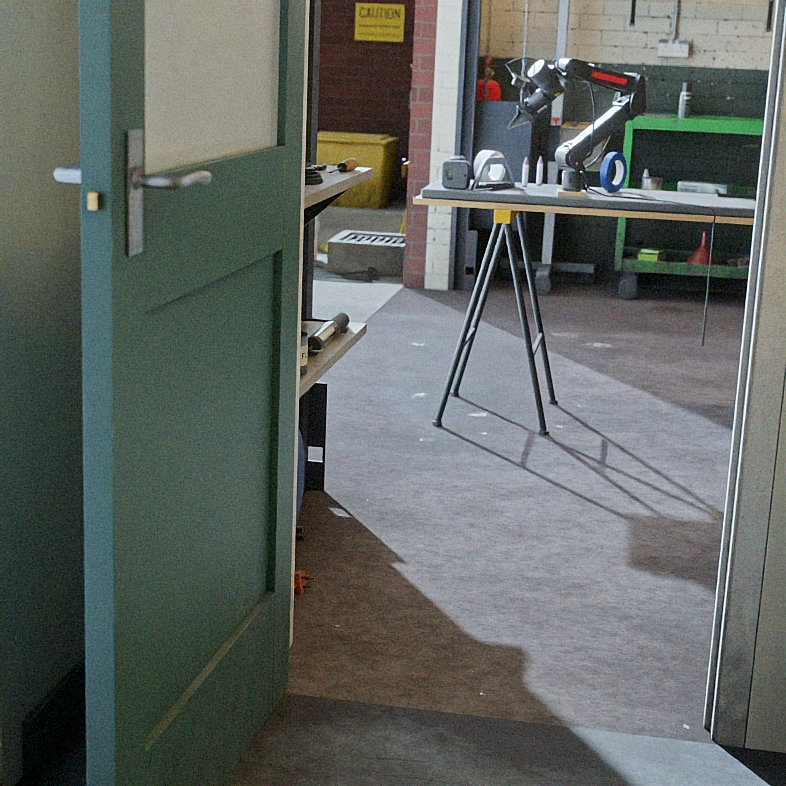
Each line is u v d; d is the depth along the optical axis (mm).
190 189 1926
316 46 3573
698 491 4013
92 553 1782
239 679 2365
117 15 1638
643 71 7159
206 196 1992
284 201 2369
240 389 2272
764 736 2534
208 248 2020
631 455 4339
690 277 7352
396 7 10467
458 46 6782
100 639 1808
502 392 5051
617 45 7153
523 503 3844
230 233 2109
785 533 2443
